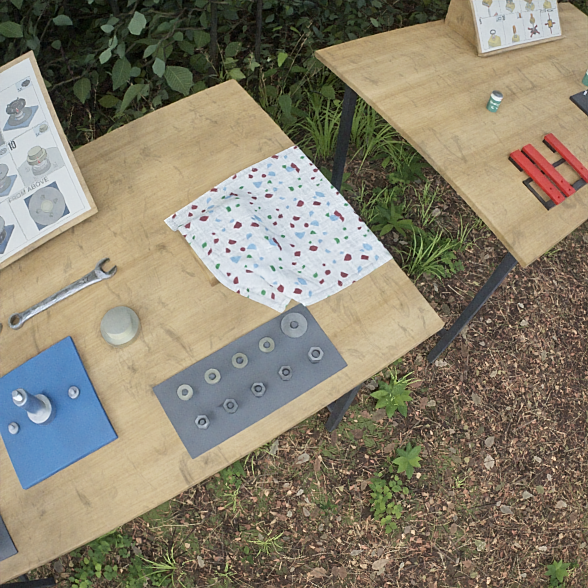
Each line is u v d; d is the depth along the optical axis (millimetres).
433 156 905
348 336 733
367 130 1813
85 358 692
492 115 980
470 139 936
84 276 744
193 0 1332
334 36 1620
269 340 704
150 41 1136
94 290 741
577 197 895
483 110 984
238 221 773
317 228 811
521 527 1299
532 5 1076
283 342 719
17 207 711
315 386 697
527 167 890
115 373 685
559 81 1084
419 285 1647
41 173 711
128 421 656
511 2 1037
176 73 1155
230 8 1724
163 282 754
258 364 702
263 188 842
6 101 623
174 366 697
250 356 707
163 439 649
